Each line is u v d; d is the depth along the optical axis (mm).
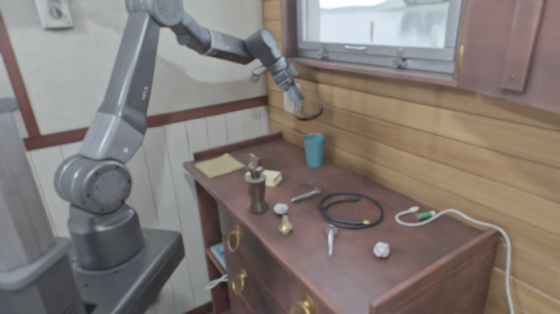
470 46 668
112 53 1178
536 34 533
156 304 1551
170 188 1428
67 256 619
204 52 972
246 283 1049
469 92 782
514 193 753
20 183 537
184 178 1449
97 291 715
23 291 547
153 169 1367
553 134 667
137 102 790
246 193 1060
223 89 1429
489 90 636
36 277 552
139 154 1322
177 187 1444
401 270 719
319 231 859
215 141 1477
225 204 1008
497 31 605
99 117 775
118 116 755
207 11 1306
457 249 727
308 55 1221
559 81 512
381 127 1026
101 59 1165
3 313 560
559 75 511
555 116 658
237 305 1184
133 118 782
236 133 1520
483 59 641
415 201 971
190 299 1642
